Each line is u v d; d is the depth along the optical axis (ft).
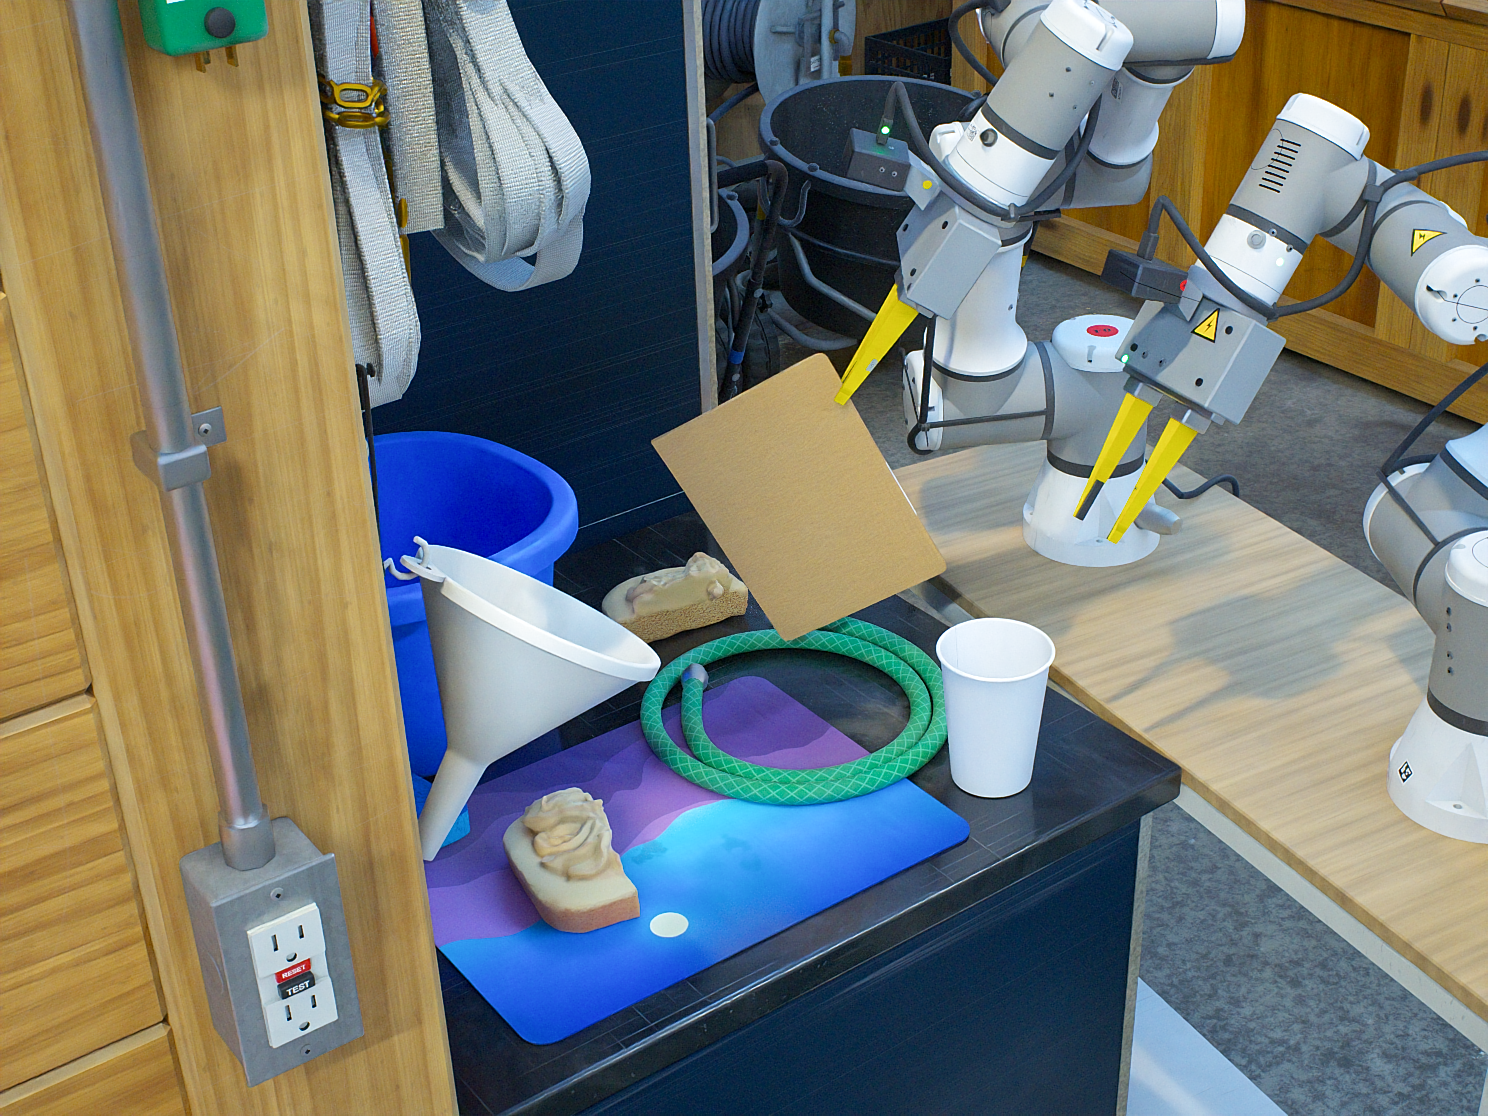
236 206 2.647
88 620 2.758
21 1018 2.933
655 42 5.518
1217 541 6.156
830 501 5.078
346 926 3.230
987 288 5.538
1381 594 5.846
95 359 2.611
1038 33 4.414
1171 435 4.629
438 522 5.469
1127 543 6.020
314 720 3.039
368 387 3.235
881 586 5.203
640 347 5.893
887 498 5.065
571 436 5.868
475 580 3.873
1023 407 5.822
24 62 2.411
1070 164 4.673
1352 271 4.567
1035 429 5.874
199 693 2.816
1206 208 14.327
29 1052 2.964
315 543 2.920
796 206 12.829
